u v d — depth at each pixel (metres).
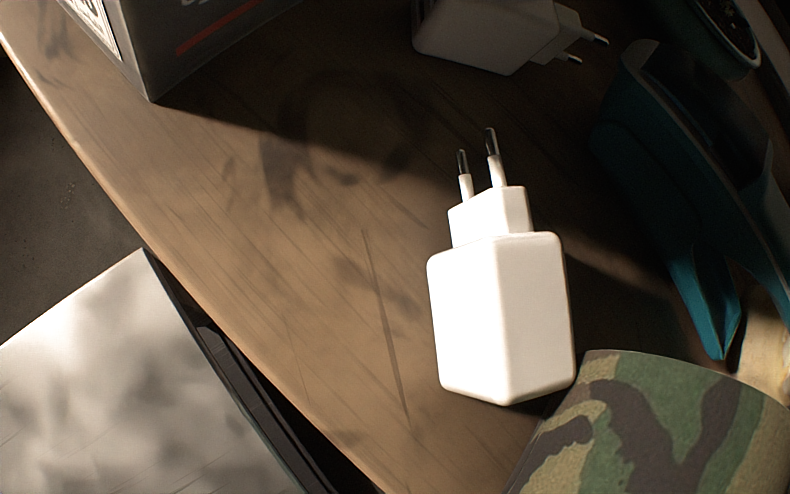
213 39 0.130
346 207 0.146
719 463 0.068
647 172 0.144
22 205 0.891
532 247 0.115
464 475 0.146
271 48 0.147
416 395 0.145
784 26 0.247
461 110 0.159
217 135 0.140
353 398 0.141
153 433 0.191
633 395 0.092
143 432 0.190
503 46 0.142
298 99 0.147
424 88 0.157
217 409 0.198
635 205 0.161
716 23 0.160
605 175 0.172
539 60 0.158
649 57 0.122
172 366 0.196
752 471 0.063
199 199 0.137
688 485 0.070
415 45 0.153
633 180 0.153
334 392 0.140
